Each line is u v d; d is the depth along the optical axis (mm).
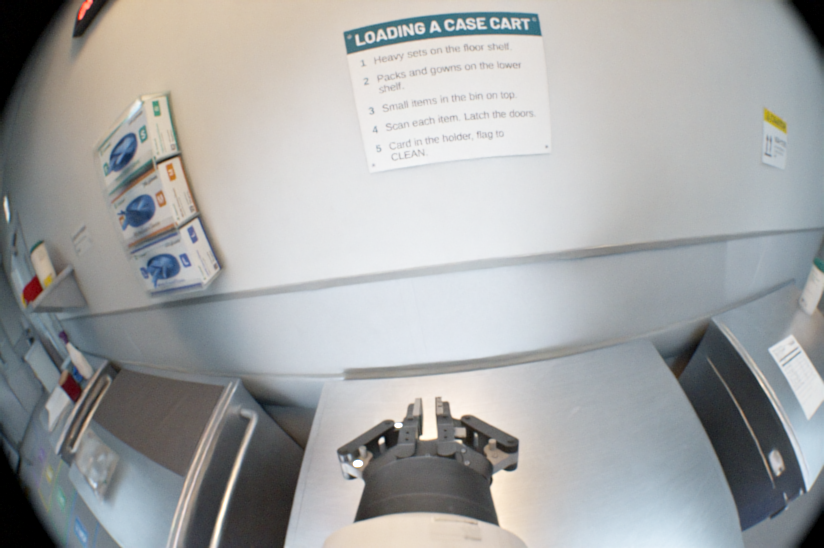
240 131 383
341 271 537
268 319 607
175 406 548
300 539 308
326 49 323
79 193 372
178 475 372
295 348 657
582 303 580
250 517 492
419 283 551
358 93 365
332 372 702
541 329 619
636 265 525
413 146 413
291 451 805
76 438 369
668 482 278
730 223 450
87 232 446
